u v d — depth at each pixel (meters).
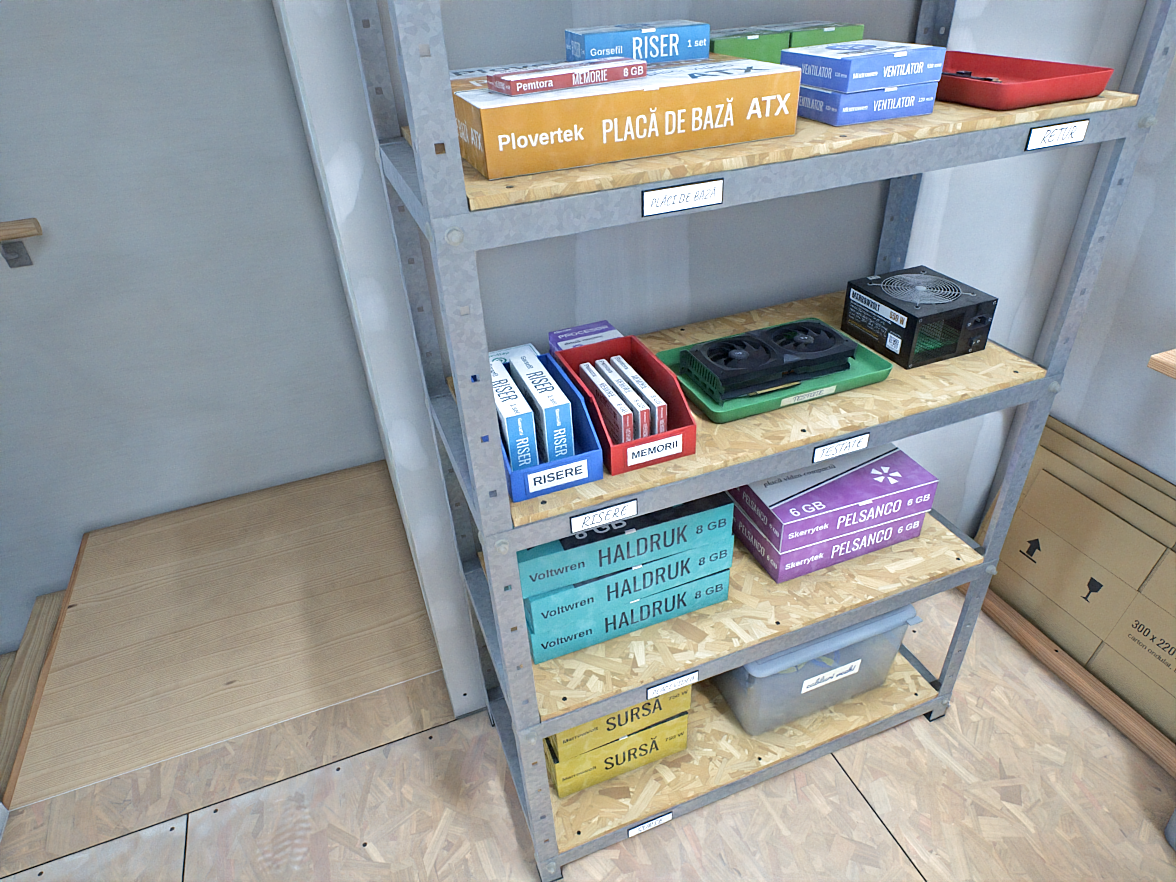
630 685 1.113
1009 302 1.580
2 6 1.586
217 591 1.996
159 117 1.784
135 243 1.901
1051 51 1.291
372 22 0.895
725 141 0.771
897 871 1.310
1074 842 1.335
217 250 1.979
